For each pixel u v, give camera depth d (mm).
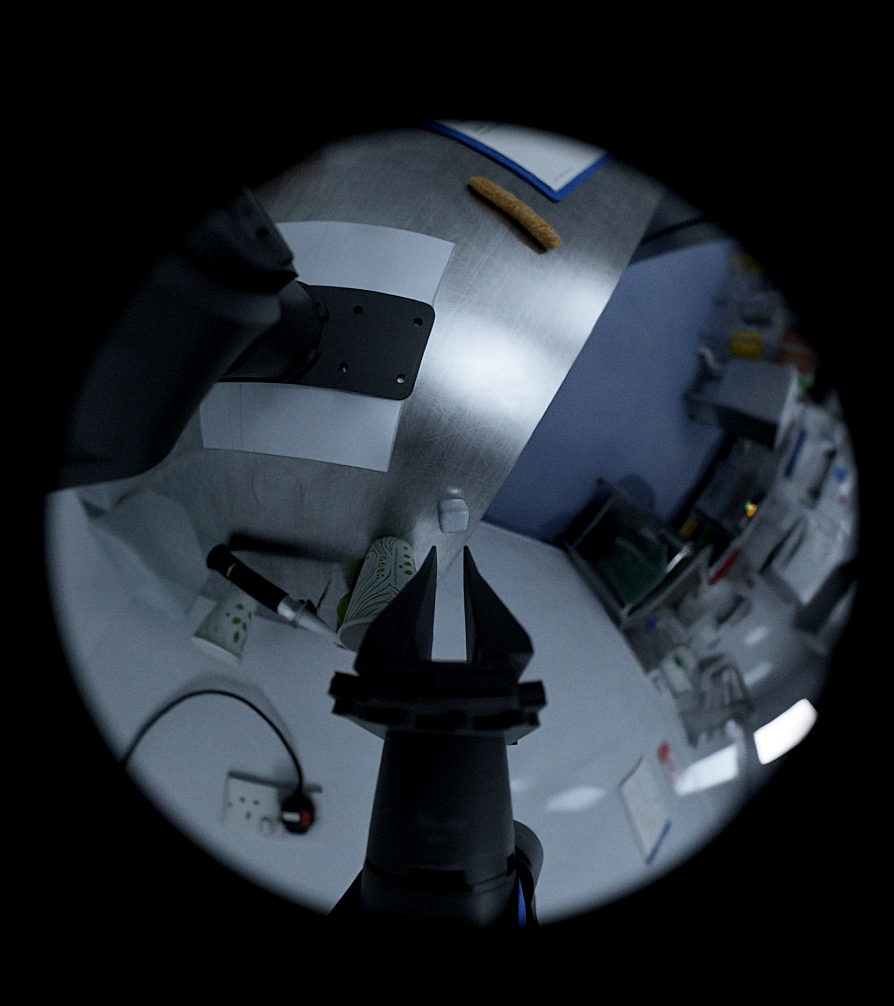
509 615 82
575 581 1148
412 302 84
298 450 133
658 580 730
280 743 158
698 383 840
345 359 98
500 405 158
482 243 71
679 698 557
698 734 306
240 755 107
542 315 112
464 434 170
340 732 221
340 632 129
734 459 1164
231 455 130
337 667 313
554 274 87
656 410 997
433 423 160
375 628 76
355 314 82
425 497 200
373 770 190
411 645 74
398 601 90
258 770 106
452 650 464
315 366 96
